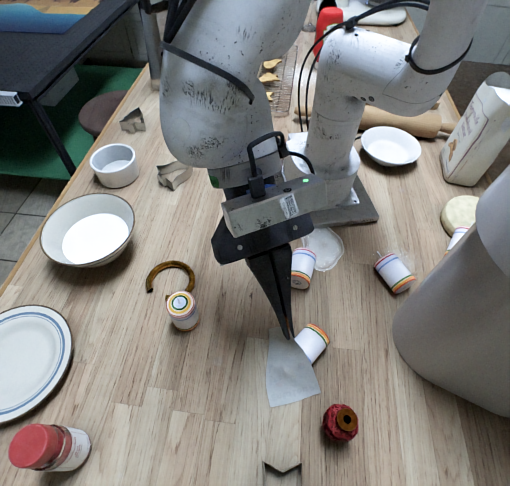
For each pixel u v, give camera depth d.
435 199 0.637
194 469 0.372
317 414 0.408
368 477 0.368
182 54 0.215
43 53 1.396
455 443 0.388
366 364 0.446
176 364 0.444
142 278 0.525
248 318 0.486
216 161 0.273
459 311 0.325
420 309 0.393
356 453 0.382
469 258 0.305
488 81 0.586
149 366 0.442
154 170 0.679
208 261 0.545
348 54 0.399
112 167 0.674
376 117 0.727
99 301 0.499
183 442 0.388
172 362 0.446
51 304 0.495
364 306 0.498
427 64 0.323
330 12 0.826
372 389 0.426
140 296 0.505
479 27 2.203
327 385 0.429
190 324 0.458
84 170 0.678
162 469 0.371
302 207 0.274
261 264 0.358
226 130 0.248
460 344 0.342
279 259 0.362
